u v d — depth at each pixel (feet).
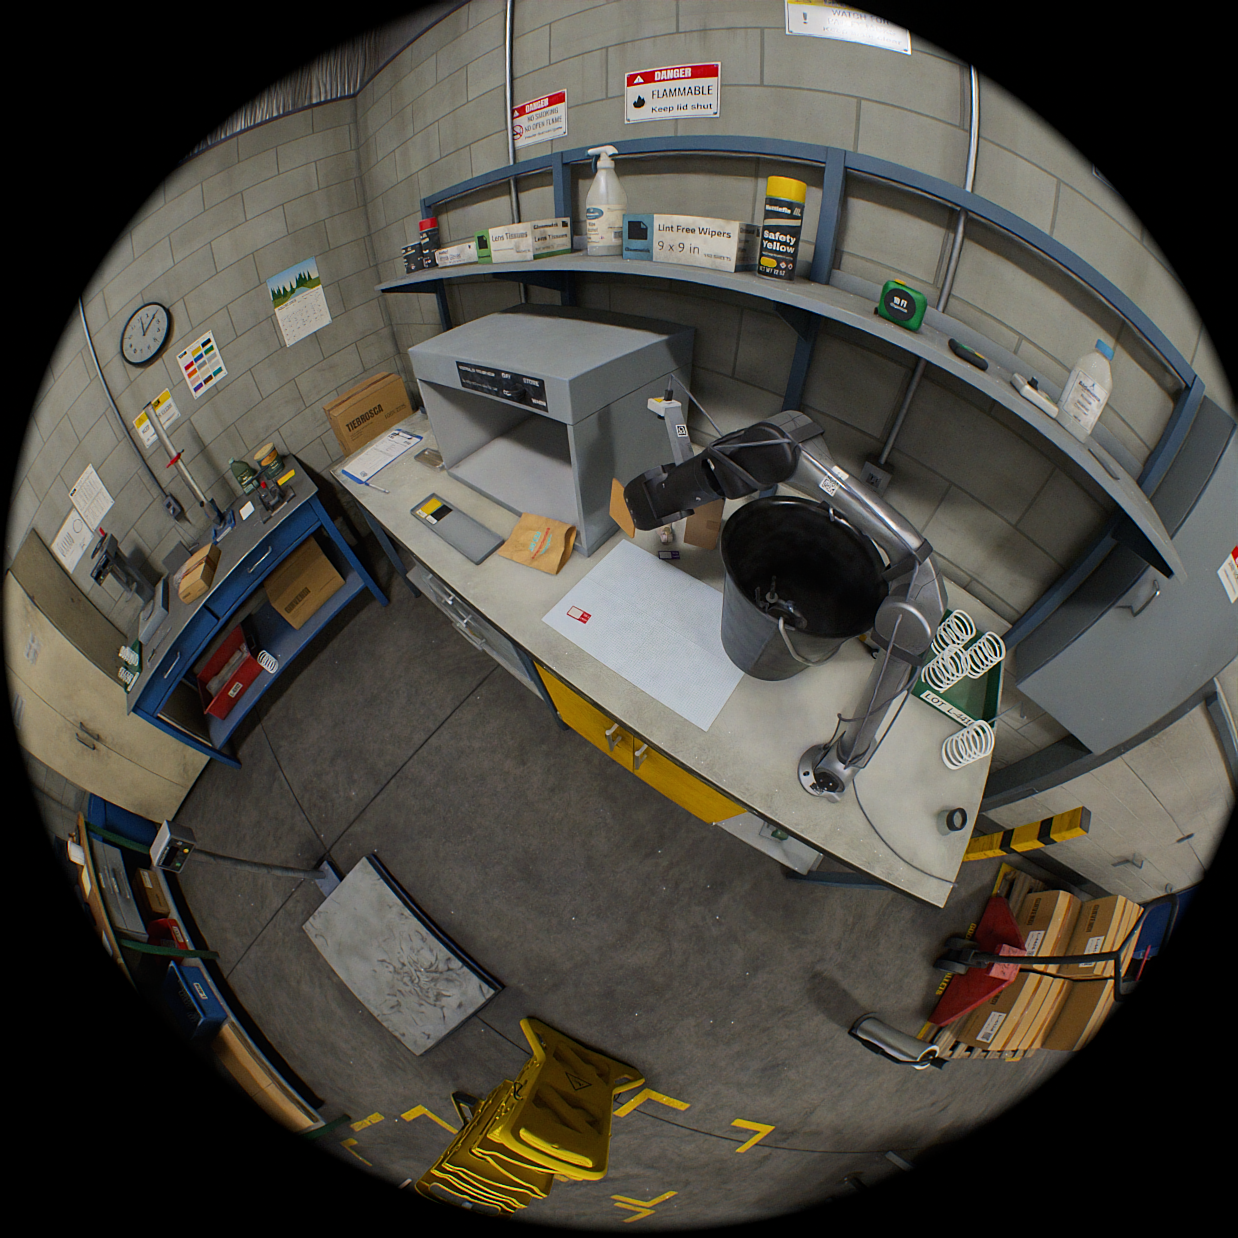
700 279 1.590
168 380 2.130
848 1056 2.154
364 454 4.262
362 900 3.363
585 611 2.878
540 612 2.875
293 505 4.039
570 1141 0.826
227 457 3.886
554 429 4.136
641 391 2.526
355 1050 1.837
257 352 3.410
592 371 2.040
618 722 2.490
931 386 1.957
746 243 1.560
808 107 0.830
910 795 2.034
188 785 3.560
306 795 4.334
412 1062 2.018
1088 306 0.654
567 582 3.031
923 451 2.329
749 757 2.274
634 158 1.736
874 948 3.245
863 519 1.092
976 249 1.029
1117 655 1.362
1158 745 1.073
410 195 2.759
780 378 2.724
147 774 2.573
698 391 3.295
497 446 3.974
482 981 2.977
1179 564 0.524
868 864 1.808
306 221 2.502
